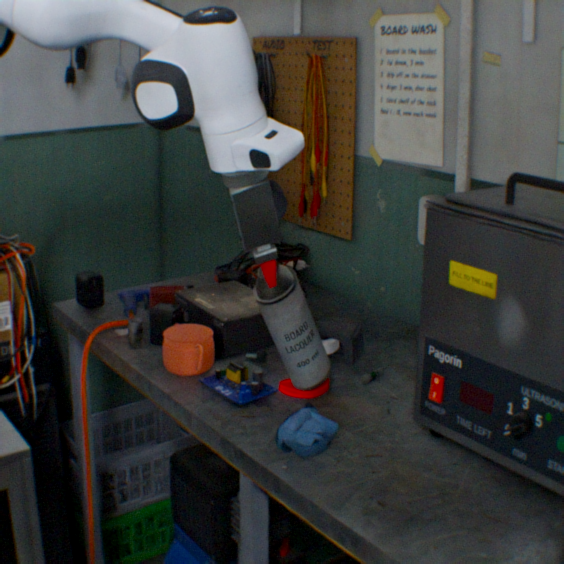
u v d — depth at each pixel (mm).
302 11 1785
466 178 1437
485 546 879
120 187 2381
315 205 1745
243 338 1444
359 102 1672
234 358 1438
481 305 1022
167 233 2471
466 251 1032
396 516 948
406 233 1608
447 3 1426
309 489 1010
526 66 1300
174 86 936
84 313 1656
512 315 980
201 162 2244
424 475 1043
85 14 1029
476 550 872
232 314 1443
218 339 1438
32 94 2139
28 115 2144
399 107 1571
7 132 2114
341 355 1419
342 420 1204
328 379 1320
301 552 1591
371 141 1658
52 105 2185
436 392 1099
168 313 1457
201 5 2143
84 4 1022
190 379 1343
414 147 1553
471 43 1378
